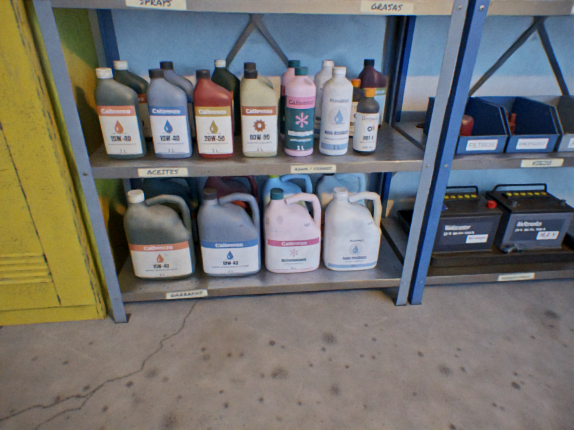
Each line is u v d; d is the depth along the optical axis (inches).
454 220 55.43
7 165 40.14
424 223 49.90
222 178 56.77
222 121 42.29
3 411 40.01
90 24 50.42
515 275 54.62
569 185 69.73
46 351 46.78
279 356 46.51
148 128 48.40
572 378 44.76
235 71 54.84
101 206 51.47
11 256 44.79
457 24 38.38
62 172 41.31
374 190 65.39
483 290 58.29
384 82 53.32
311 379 43.73
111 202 55.22
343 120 43.81
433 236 49.96
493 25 55.75
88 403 40.81
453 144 44.27
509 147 47.24
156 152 43.66
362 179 58.56
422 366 45.65
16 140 39.08
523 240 58.72
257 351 47.13
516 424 39.64
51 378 43.46
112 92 40.18
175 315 52.38
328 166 43.95
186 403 40.89
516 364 46.27
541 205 57.72
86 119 47.76
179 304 54.32
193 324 50.95
